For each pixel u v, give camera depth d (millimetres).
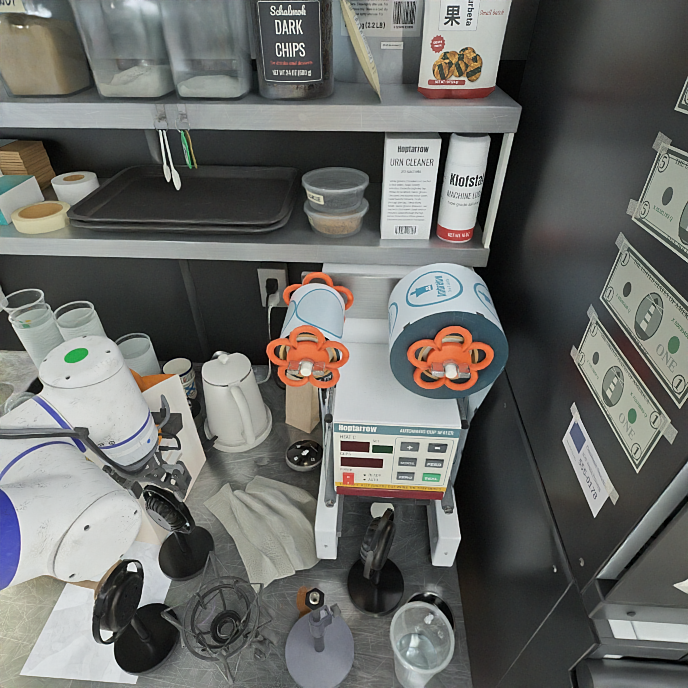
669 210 358
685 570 386
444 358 613
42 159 987
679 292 344
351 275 743
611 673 455
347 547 958
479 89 661
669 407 350
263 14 599
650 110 388
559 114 576
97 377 572
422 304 614
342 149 983
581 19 524
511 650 680
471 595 926
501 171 684
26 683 774
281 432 1205
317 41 619
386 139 695
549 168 602
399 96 684
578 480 491
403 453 728
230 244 787
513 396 713
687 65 344
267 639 756
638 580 402
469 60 633
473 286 644
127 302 1284
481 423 897
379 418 696
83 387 566
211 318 1301
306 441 1162
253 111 650
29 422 552
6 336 1397
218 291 1240
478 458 911
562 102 569
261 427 1174
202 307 1278
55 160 1039
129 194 924
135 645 805
